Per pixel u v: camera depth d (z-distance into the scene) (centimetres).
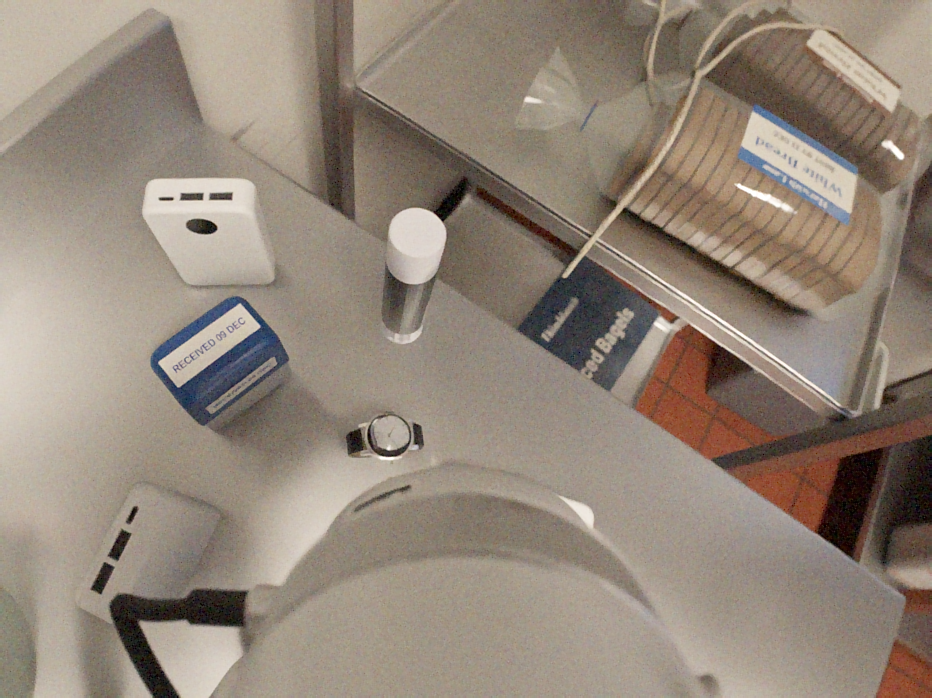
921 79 82.0
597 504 36.8
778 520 38.4
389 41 66.8
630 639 6.3
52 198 33.5
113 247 37.6
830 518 136.4
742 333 48.3
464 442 36.8
